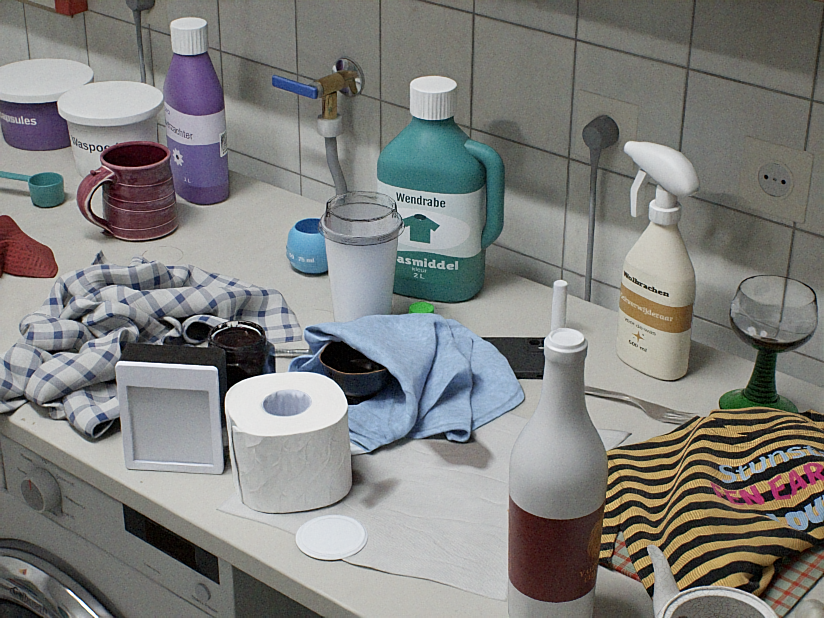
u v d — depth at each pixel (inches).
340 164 83.93
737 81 66.17
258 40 84.45
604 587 54.82
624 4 68.39
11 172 86.39
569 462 48.75
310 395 58.97
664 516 57.53
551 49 71.89
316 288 74.49
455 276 72.43
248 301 71.08
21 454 68.81
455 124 70.85
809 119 64.63
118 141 83.85
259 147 87.69
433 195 70.59
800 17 63.16
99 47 93.72
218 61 87.21
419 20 76.44
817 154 65.00
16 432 64.23
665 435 63.14
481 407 64.95
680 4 66.56
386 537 57.21
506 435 63.30
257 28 84.14
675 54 67.66
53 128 88.38
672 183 63.23
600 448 49.50
